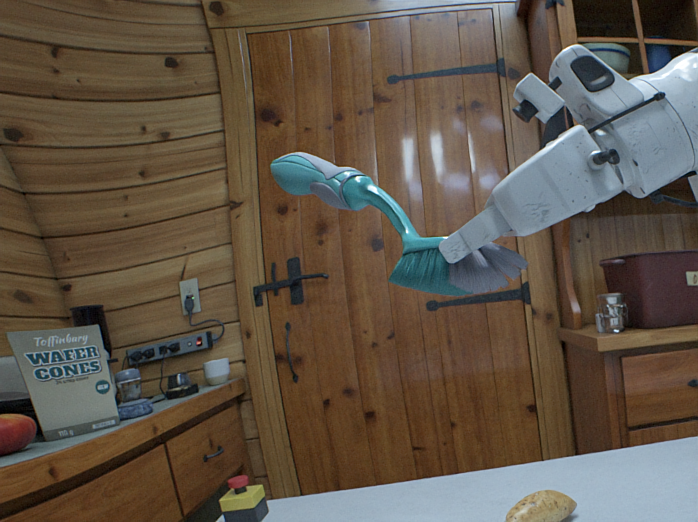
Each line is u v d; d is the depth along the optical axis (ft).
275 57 4.888
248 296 5.376
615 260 4.755
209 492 4.408
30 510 2.307
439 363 5.902
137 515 3.159
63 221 4.858
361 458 5.937
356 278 5.572
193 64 4.800
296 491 5.867
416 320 5.773
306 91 5.037
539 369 6.103
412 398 5.919
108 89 4.714
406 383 5.878
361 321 5.668
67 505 2.522
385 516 2.982
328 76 5.047
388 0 4.969
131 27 4.659
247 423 5.688
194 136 4.958
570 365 5.951
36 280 4.709
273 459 5.754
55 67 4.627
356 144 5.278
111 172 4.854
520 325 5.978
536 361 6.081
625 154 1.272
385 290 5.654
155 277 5.161
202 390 4.870
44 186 4.777
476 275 1.310
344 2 4.890
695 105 1.224
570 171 1.066
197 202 5.101
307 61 4.964
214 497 5.462
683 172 1.349
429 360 5.877
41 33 4.579
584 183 1.079
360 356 5.735
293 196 5.262
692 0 4.599
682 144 1.257
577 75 1.190
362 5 4.931
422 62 5.207
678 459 3.395
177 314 5.295
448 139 5.450
